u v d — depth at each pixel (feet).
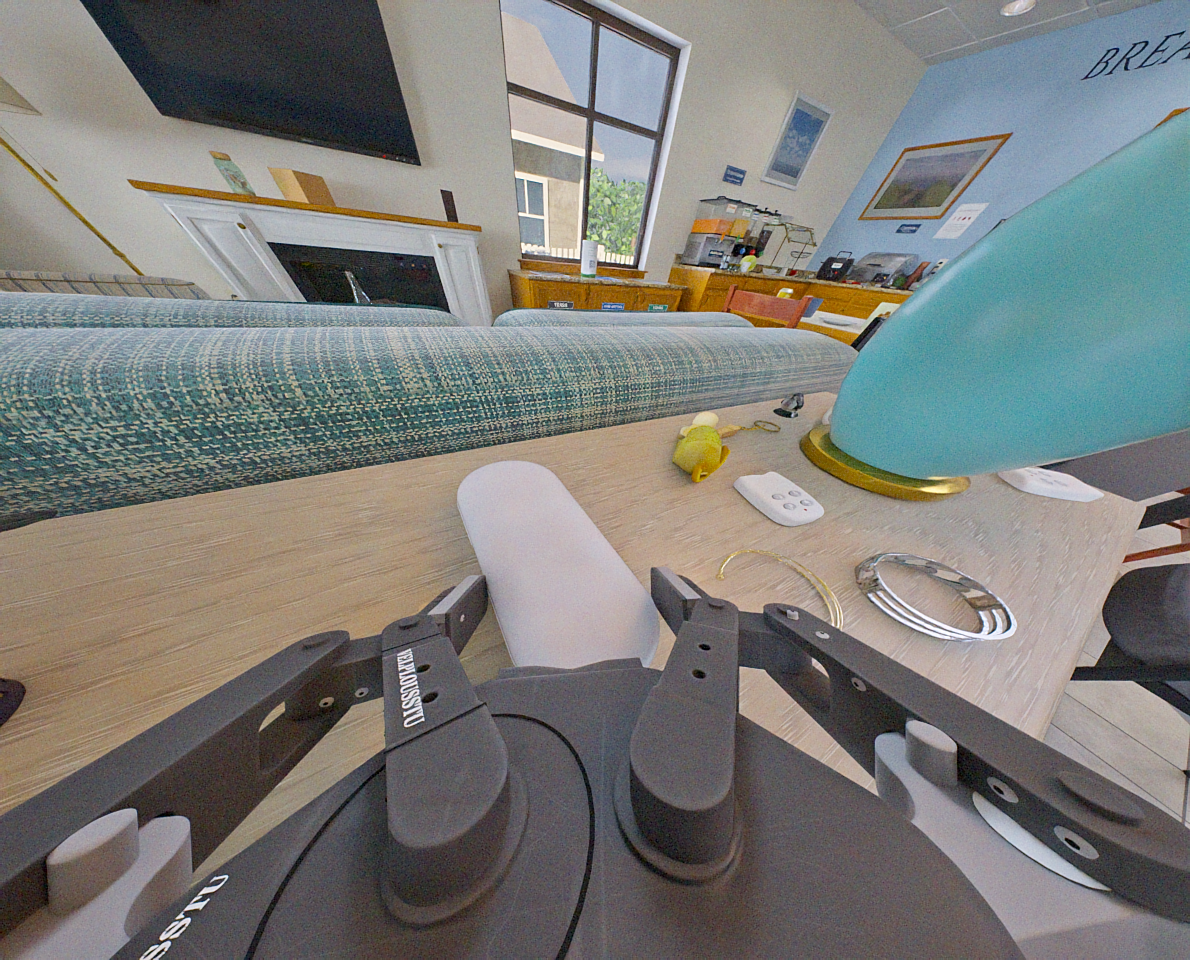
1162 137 0.372
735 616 0.257
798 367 1.302
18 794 0.267
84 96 4.152
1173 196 0.346
